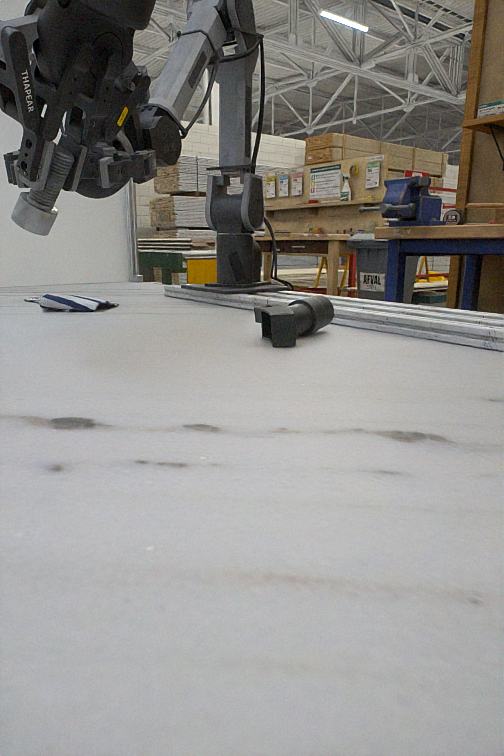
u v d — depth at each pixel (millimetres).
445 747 105
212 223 873
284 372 408
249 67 804
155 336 562
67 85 343
